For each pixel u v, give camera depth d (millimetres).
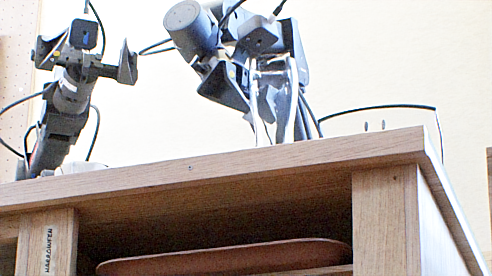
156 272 1599
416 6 2354
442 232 1636
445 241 1653
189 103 2462
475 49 2279
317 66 2386
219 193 1605
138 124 2489
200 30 1724
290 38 2018
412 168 1501
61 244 1644
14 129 2565
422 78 2298
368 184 1514
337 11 2412
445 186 1582
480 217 2166
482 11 2300
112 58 2568
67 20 2647
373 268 1475
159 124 2471
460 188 2198
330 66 2376
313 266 1553
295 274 1564
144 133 2476
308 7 2439
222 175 1544
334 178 1552
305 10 2439
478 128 2224
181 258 1581
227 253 1561
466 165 2208
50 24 2660
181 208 1655
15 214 1687
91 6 1980
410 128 1474
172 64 2509
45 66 1842
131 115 2502
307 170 1521
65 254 1636
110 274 1630
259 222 1697
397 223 1484
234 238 1756
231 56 1729
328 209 1648
